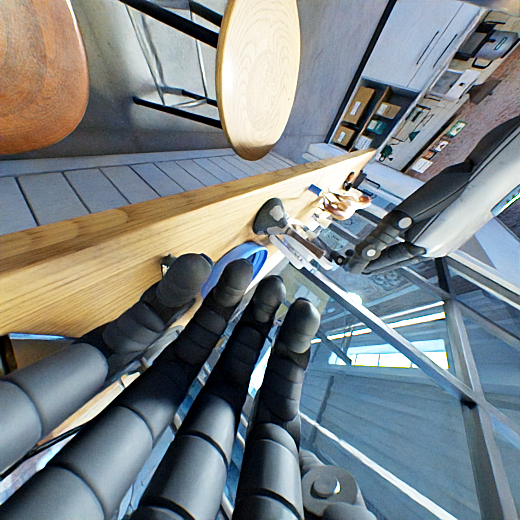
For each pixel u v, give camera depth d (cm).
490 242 116.1
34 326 9.6
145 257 12.6
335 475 5.5
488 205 13.5
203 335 7.1
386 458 193.8
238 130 39.7
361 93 191.3
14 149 18.4
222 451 5.0
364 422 246.2
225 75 29.7
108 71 56.7
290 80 41.9
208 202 14.9
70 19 16.1
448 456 154.8
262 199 21.4
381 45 157.7
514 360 162.9
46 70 16.9
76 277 9.6
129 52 57.4
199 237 16.3
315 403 370.2
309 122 176.2
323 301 199.0
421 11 135.3
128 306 14.9
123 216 11.3
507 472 124.3
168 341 21.1
